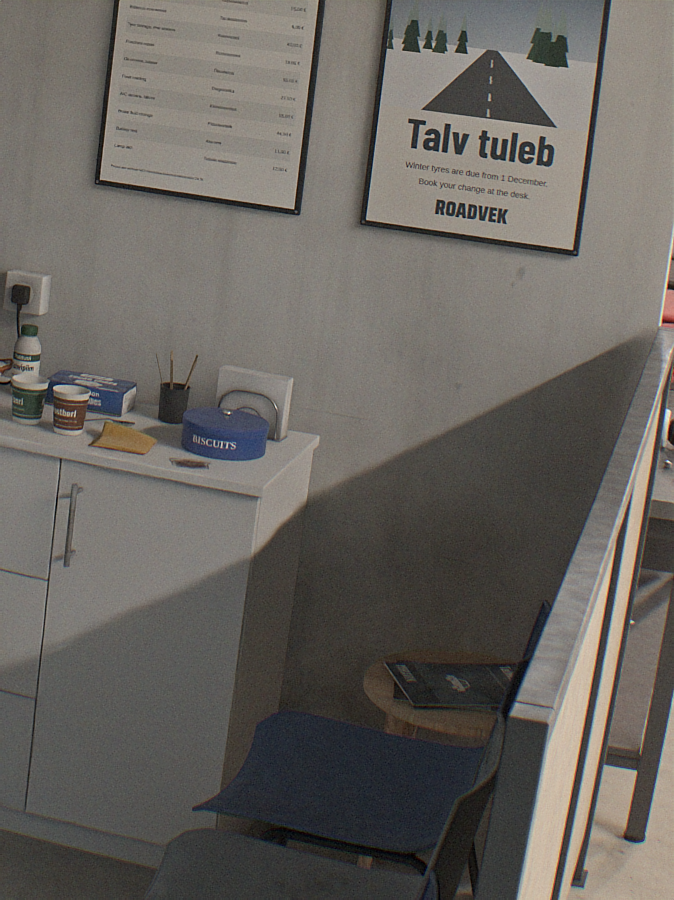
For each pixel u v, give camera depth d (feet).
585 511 12.367
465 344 12.592
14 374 13.037
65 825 12.120
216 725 11.680
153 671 11.798
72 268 13.408
